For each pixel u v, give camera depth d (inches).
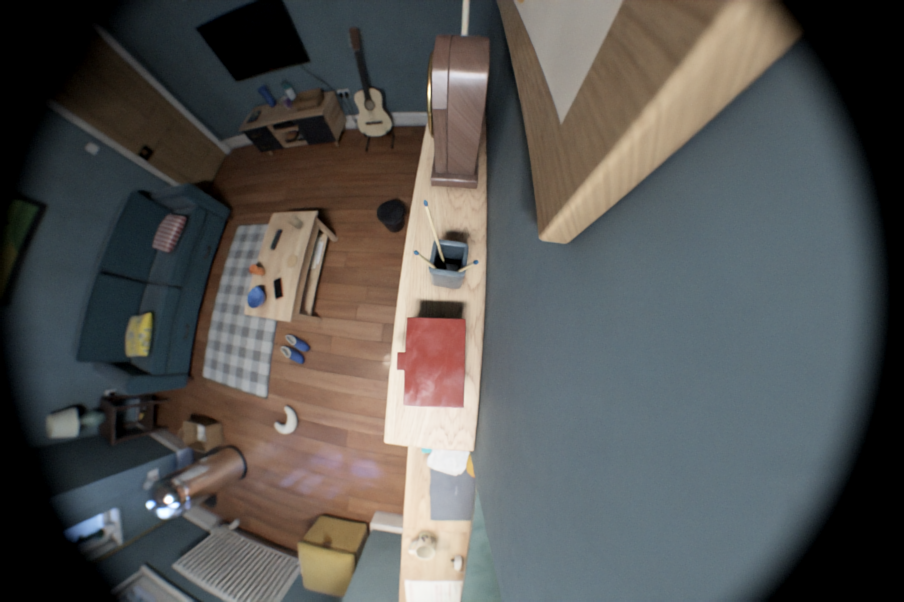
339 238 70.76
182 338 54.74
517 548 4.79
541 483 4.64
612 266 3.40
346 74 59.46
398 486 52.83
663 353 2.19
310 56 50.99
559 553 3.03
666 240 2.24
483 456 11.63
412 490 28.81
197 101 56.12
